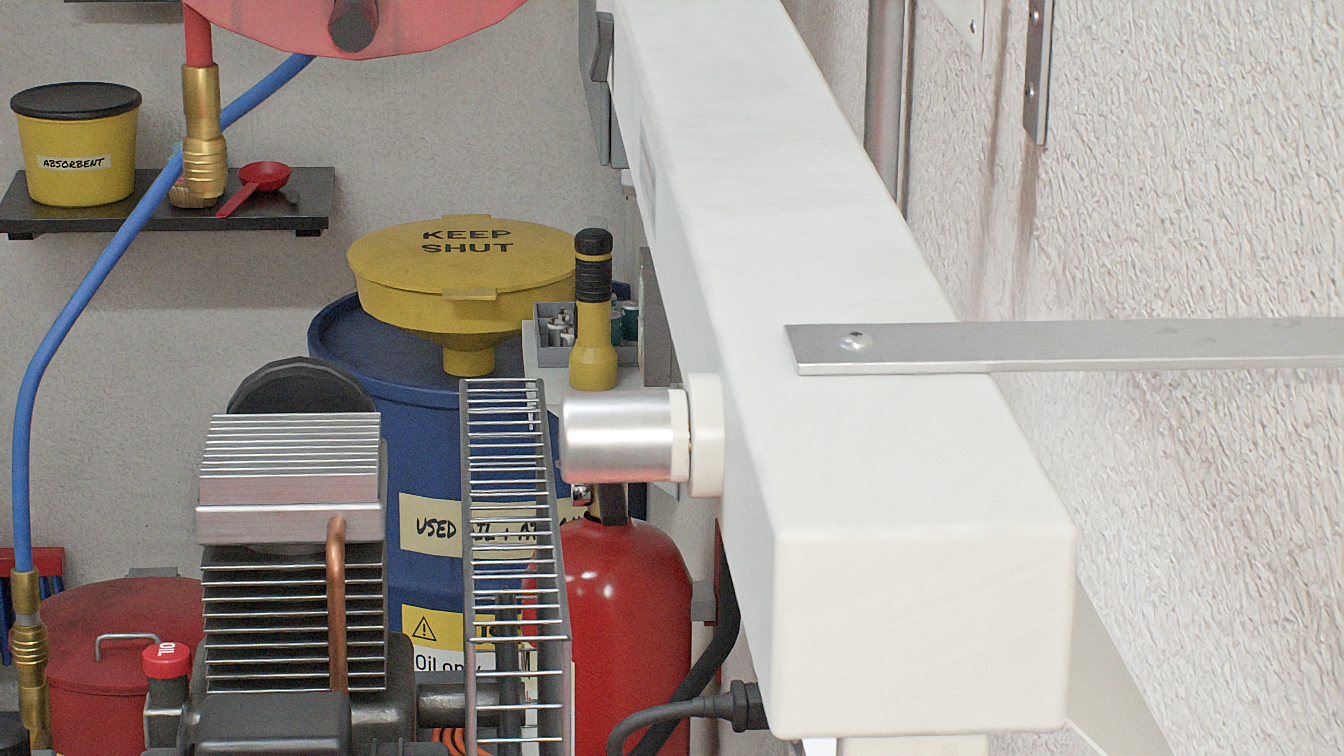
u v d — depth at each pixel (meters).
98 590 3.288
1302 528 0.728
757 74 0.874
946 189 1.242
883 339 0.621
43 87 3.335
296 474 1.713
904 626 0.532
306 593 1.745
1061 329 0.629
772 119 0.820
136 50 3.391
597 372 2.684
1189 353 0.615
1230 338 0.625
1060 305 1.013
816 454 0.561
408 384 3.069
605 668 2.257
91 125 3.233
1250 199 0.770
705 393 0.624
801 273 0.677
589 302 2.667
